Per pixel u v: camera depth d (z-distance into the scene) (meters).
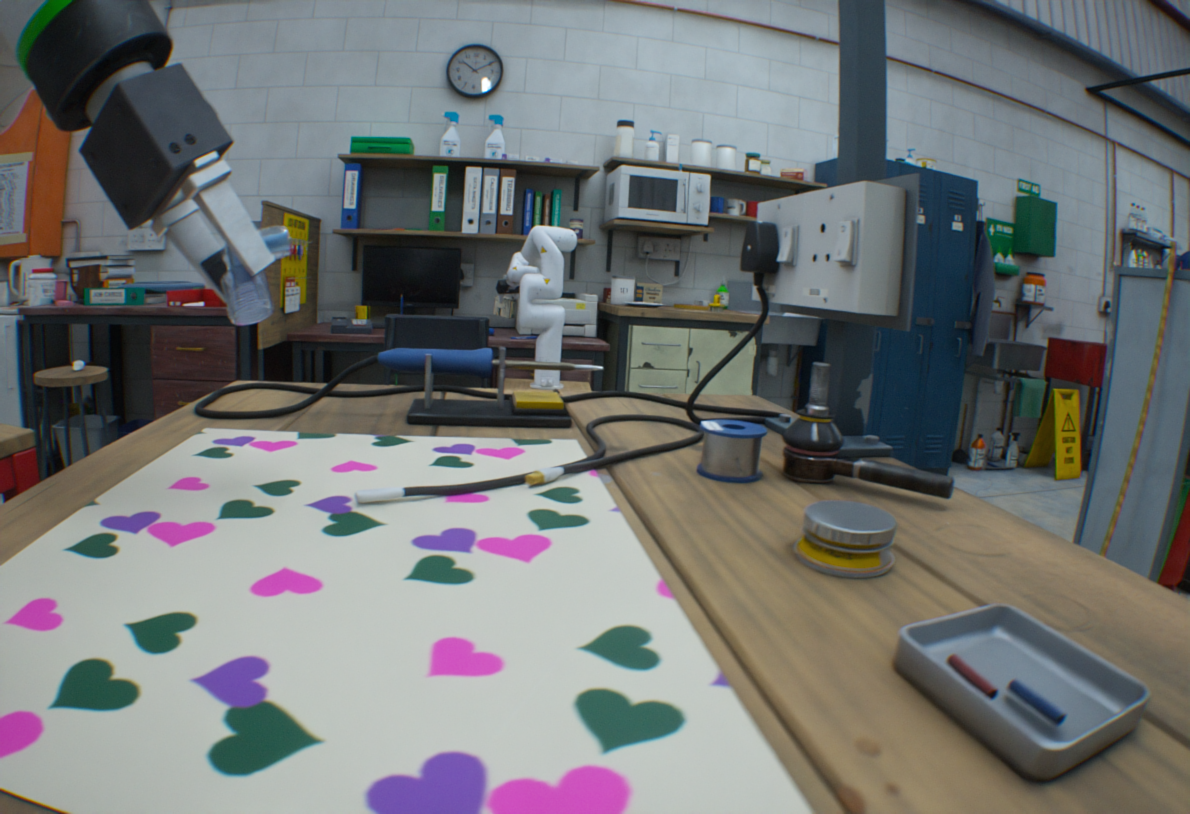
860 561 0.343
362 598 0.285
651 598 0.311
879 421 3.453
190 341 2.265
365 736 0.189
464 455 0.542
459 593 0.301
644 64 3.361
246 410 0.645
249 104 2.985
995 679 0.227
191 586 0.267
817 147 3.625
